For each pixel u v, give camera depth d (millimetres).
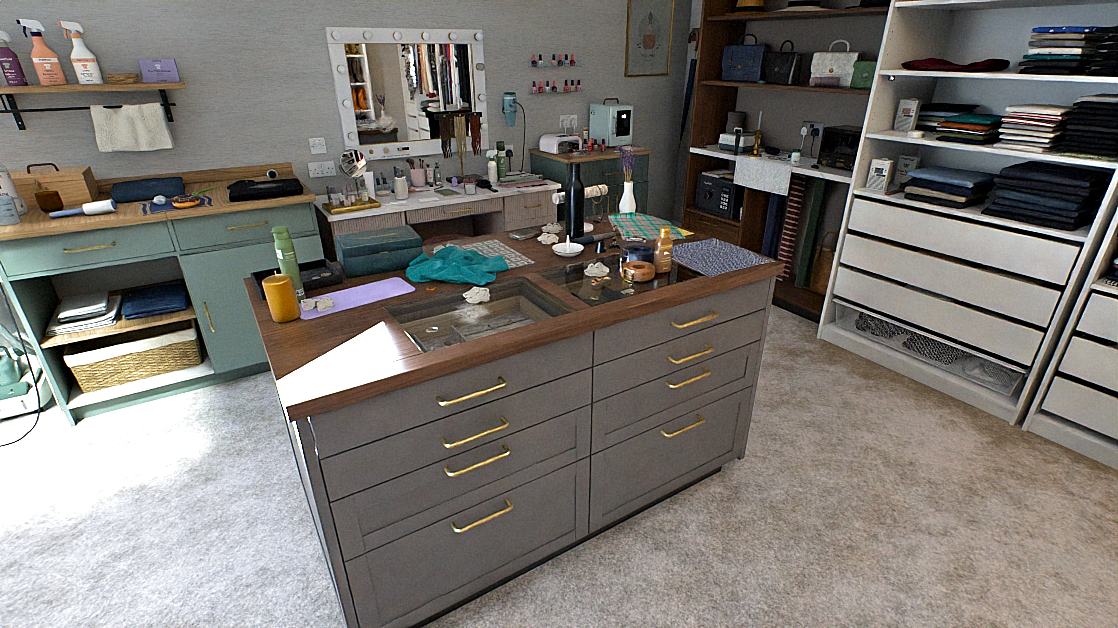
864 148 2794
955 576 1789
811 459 2298
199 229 2486
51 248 2235
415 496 1367
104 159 2683
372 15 3072
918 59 2766
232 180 2942
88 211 2300
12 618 1659
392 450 1275
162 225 2406
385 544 1367
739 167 3588
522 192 3368
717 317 1751
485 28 3426
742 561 1842
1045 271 2281
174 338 2656
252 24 2801
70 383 2586
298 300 1508
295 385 1154
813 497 2104
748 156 3560
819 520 2001
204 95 2801
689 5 4168
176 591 1741
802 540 1920
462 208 3208
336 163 3248
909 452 2337
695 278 1689
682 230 2130
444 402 1265
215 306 2616
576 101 3949
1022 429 2474
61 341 2372
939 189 2559
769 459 2298
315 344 1314
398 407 1242
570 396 1525
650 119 4359
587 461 1664
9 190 2267
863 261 2923
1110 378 2186
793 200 3481
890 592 1737
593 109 3931
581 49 3824
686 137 4530
